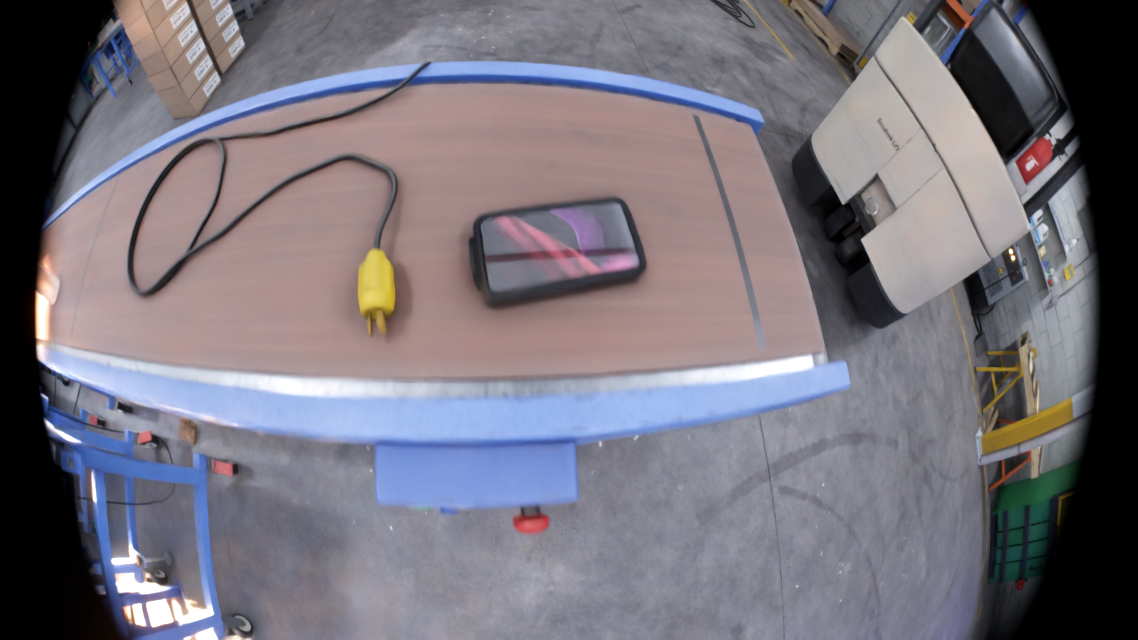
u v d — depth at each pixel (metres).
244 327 0.273
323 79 0.402
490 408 0.300
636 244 0.365
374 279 0.286
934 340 1.687
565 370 0.328
